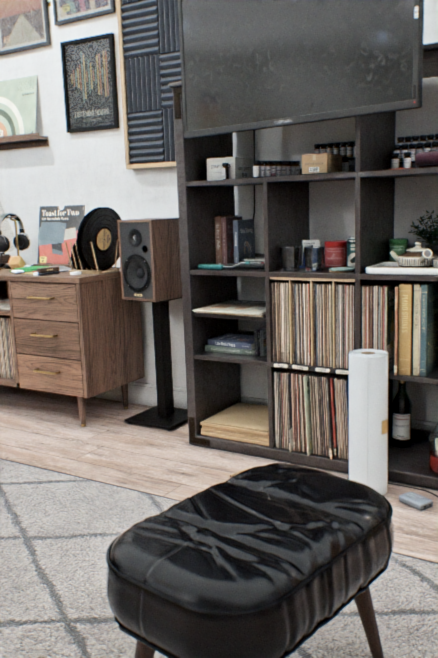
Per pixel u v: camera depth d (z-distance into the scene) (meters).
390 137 2.649
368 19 2.051
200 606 1.132
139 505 2.411
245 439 2.873
